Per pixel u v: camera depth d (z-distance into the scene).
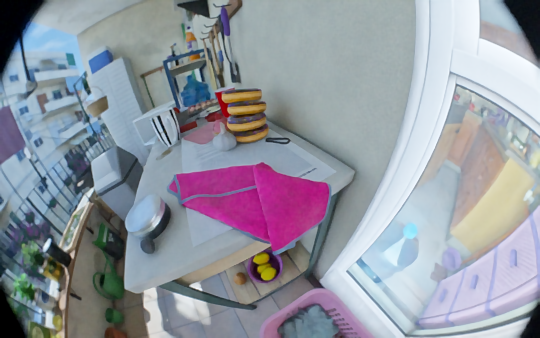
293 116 0.386
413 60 0.100
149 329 0.532
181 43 1.615
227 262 0.295
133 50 1.235
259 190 0.227
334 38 0.173
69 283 0.254
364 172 0.259
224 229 0.203
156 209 0.199
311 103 0.305
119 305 0.601
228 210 0.214
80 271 0.450
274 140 0.381
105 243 0.793
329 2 0.131
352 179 0.276
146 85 1.671
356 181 0.287
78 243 0.470
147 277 0.146
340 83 0.217
